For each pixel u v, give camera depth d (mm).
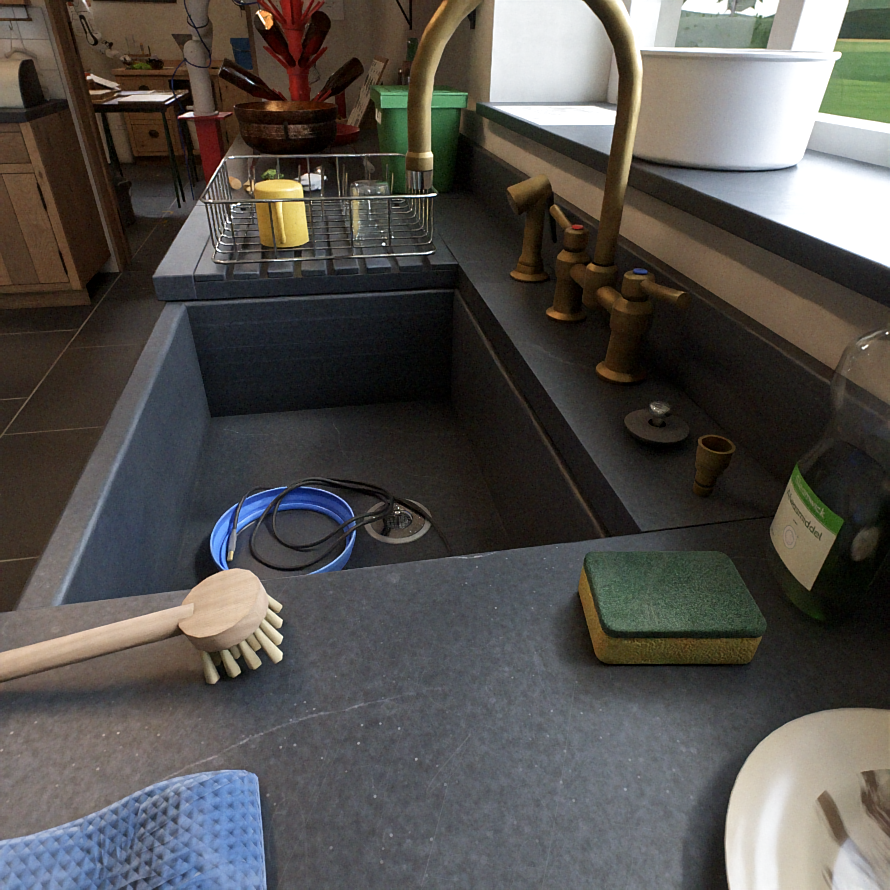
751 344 536
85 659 340
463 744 324
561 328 785
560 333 772
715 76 616
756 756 301
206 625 334
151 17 6372
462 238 1124
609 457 546
